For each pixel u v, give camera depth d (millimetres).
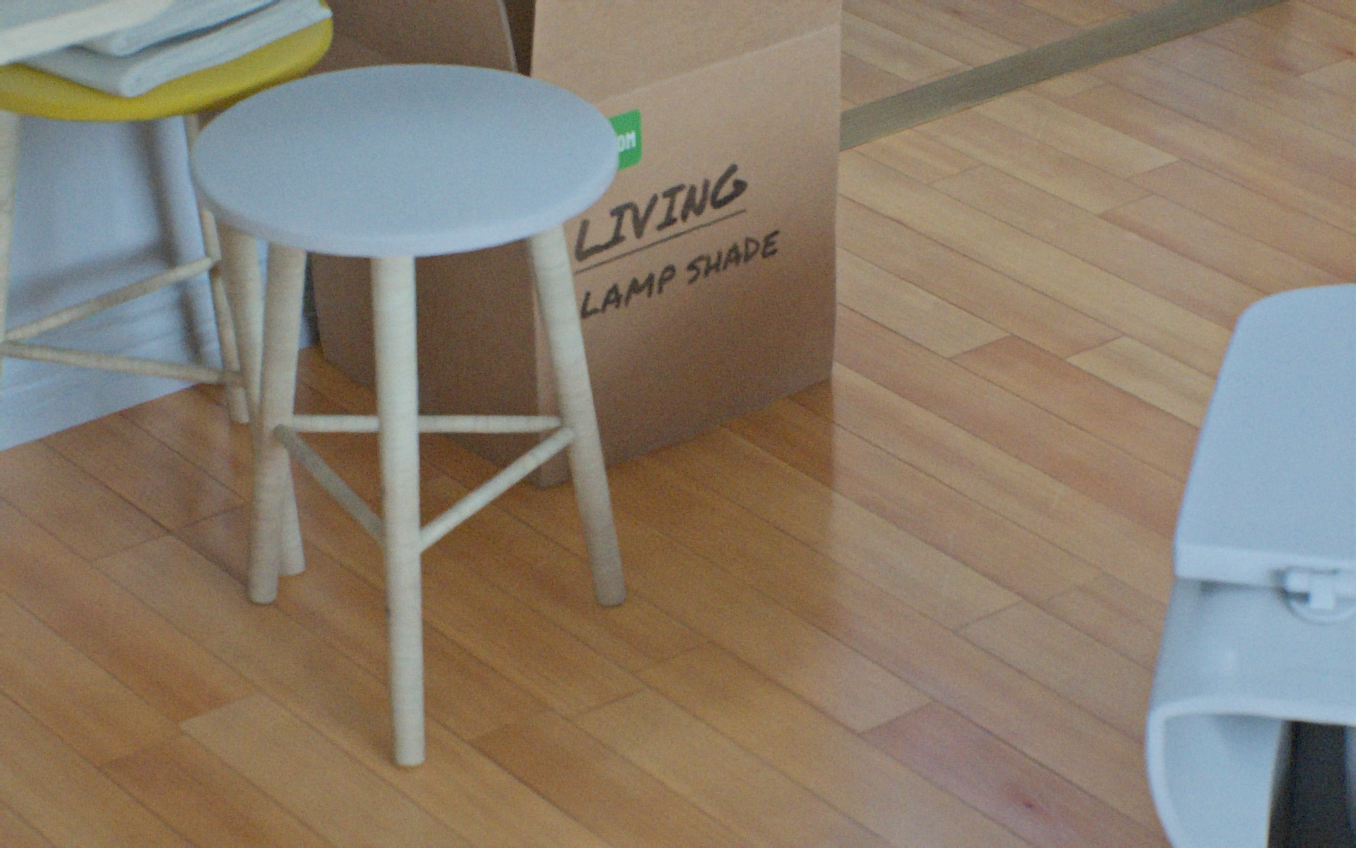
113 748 3182
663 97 3464
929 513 3504
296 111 3158
